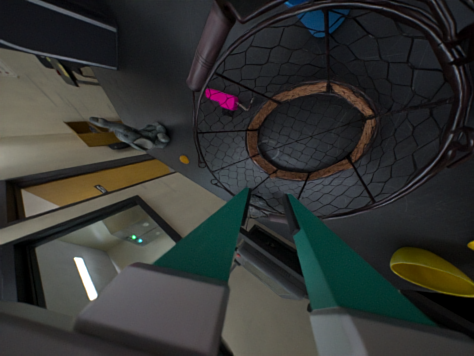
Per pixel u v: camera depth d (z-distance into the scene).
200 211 1.433
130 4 0.345
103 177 2.082
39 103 2.328
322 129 0.255
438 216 0.230
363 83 0.190
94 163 1.935
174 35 0.323
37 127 2.473
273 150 0.352
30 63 2.050
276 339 0.724
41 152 2.016
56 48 0.431
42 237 1.040
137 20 0.363
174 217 1.321
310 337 0.747
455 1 0.126
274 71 0.246
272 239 0.780
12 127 2.286
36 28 0.367
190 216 1.358
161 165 2.748
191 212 1.405
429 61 0.151
